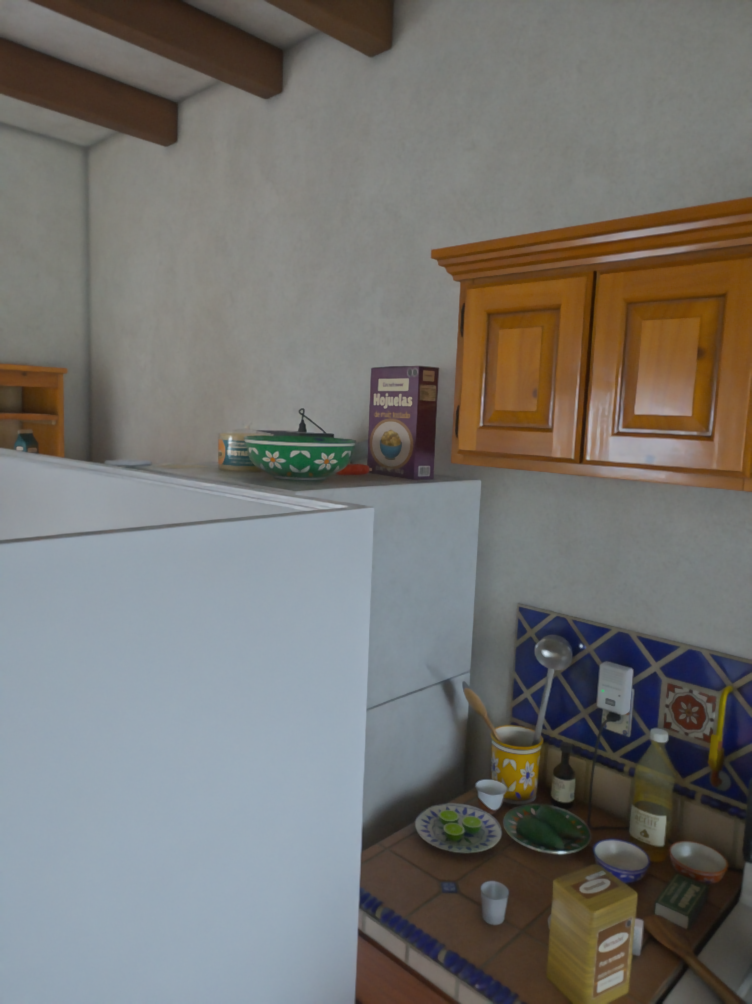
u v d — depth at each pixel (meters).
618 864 1.511
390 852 1.539
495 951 1.263
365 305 2.185
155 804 0.845
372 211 2.141
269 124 2.444
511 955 1.255
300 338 2.401
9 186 3.150
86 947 0.800
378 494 1.594
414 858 1.517
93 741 0.778
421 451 1.785
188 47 2.131
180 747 0.861
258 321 2.552
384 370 1.851
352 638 1.060
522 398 1.441
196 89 2.693
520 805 1.742
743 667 1.489
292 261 2.405
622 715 1.671
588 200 1.670
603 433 1.325
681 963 1.254
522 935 1.304
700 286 1.192
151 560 0.805
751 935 1.334
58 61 2.489
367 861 1.505
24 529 1.942
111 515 1.608
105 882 0.808
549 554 1.798
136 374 3.175
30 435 3.009
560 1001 1.159
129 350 3.205
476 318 1.505
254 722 0.941
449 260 1.526
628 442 1.294
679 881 1.433
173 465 1.926
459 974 1.225
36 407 3.153
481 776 1.988
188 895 0.894
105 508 1.625
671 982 1.223
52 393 3.027
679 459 1.233
